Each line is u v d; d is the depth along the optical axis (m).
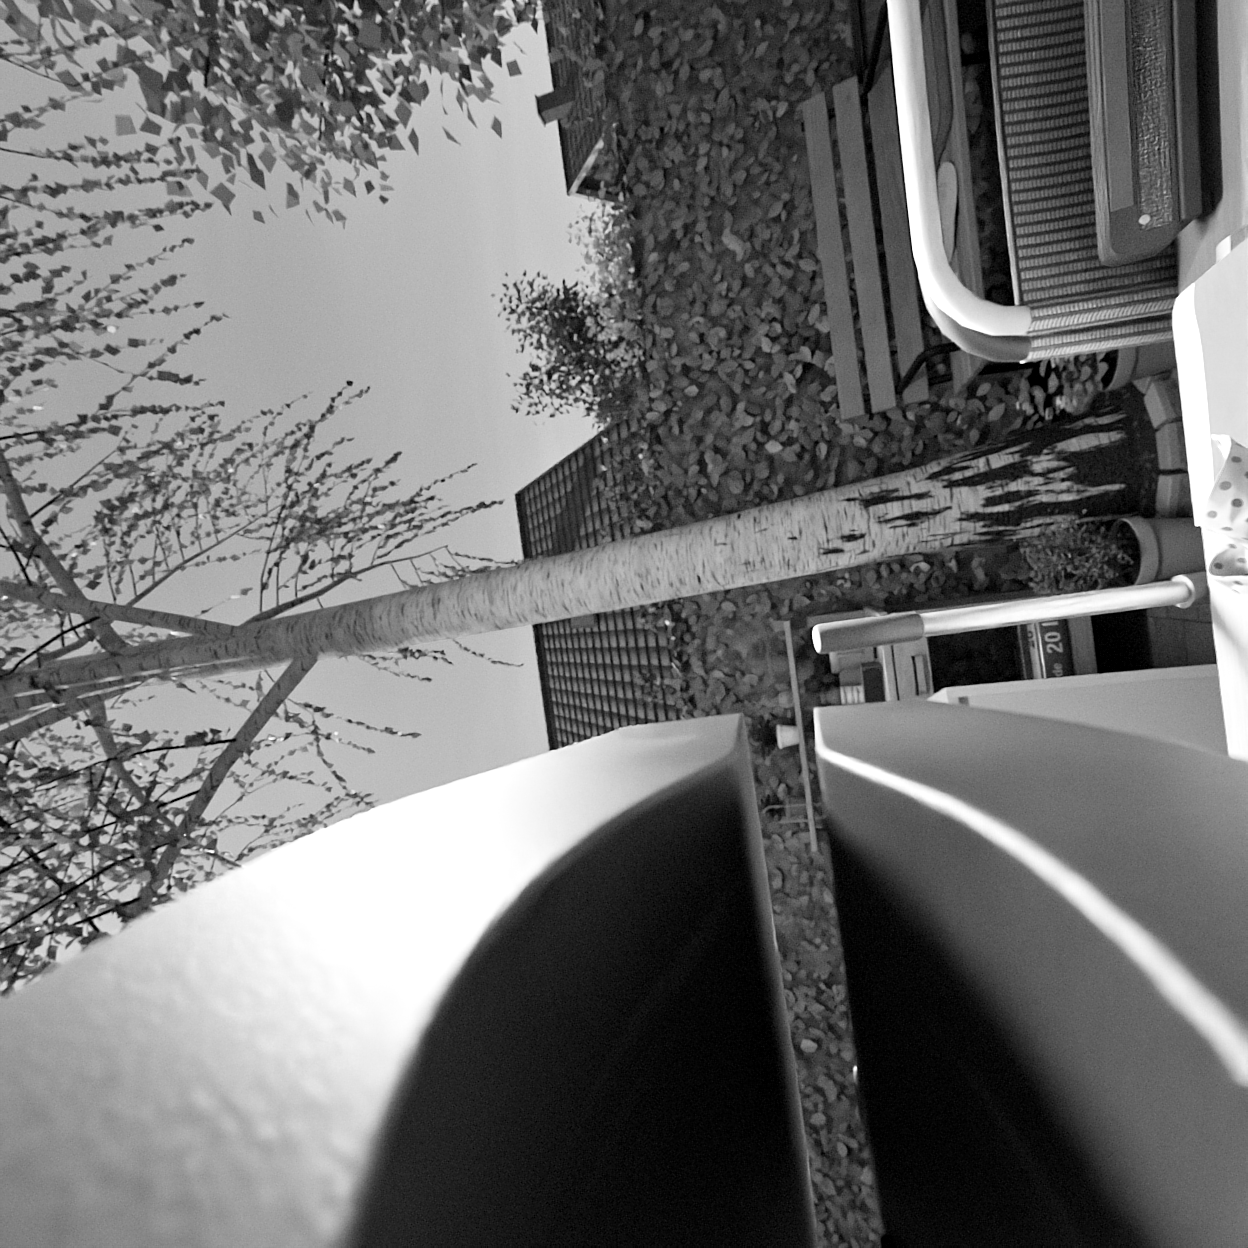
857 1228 3.039
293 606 4.285
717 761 0.051
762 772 3.041
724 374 2.944
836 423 2.836
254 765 4.786
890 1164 0.053
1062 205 0.547
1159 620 2.107
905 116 0.542
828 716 0.066
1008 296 2.659
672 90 2.978
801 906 3.018
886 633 0.558
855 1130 3.015
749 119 2.870
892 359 2.737
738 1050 0.052
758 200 2.903
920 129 0.537
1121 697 1.566
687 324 2.990
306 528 3.860
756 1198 0.053
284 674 2.874
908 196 0.549
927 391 2.481
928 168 0.538
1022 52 0.545
